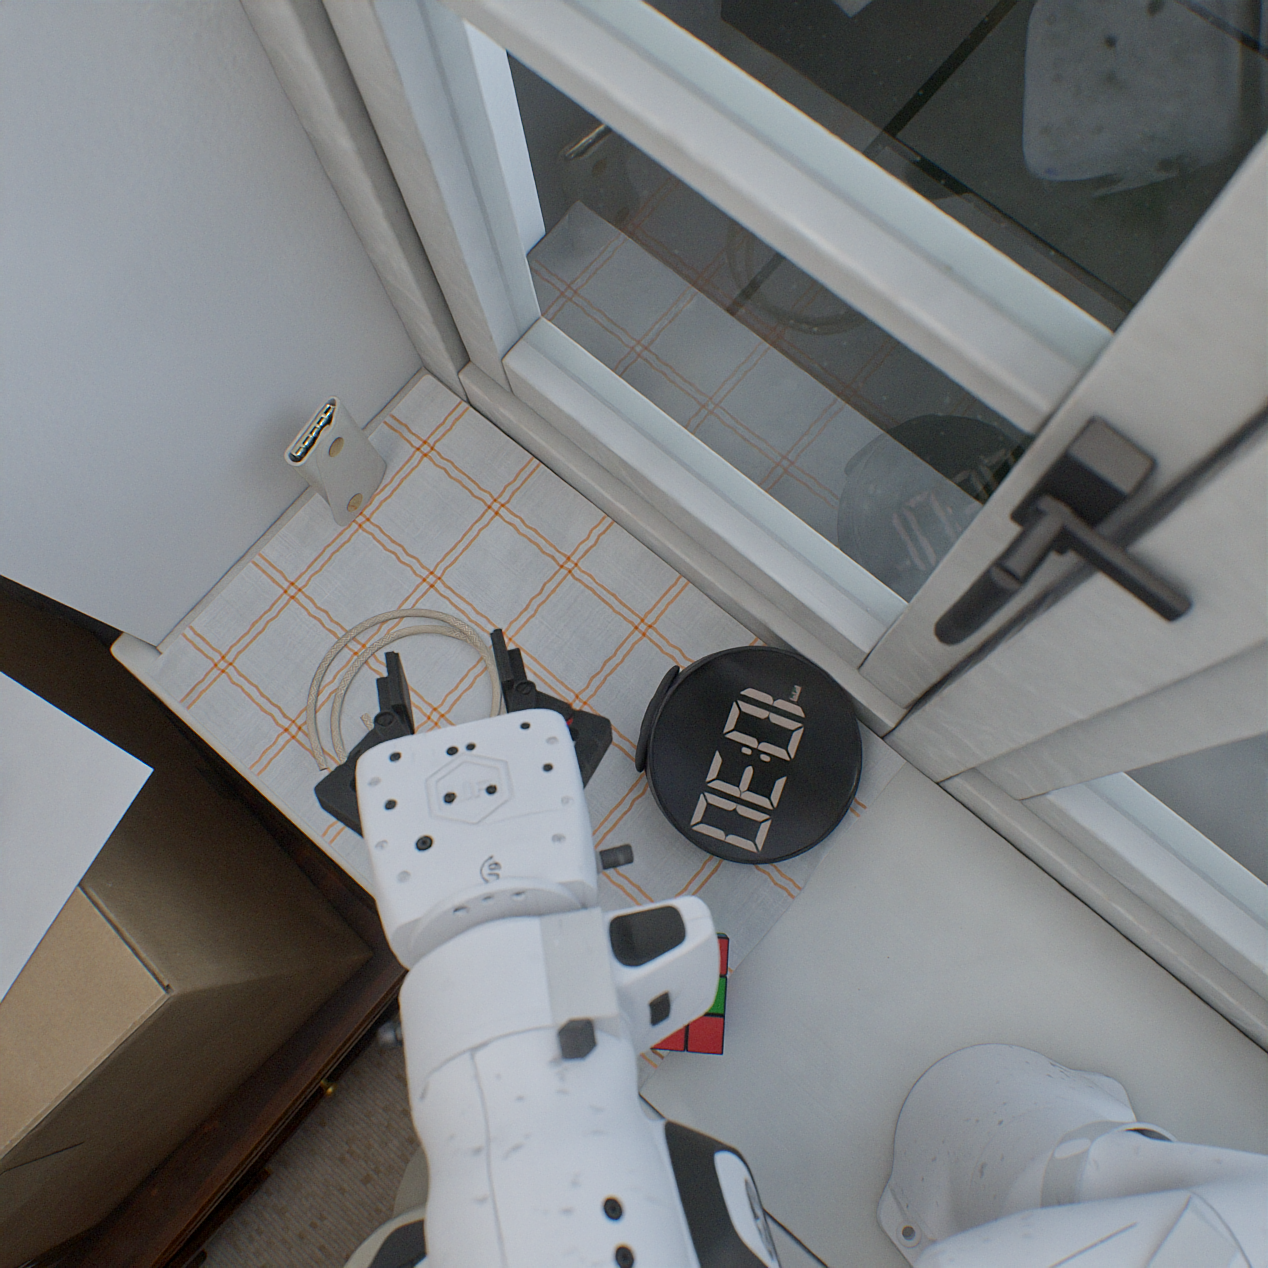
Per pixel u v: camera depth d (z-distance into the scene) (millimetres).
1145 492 360
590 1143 387
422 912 469
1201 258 265
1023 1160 581
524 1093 399
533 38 411
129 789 792
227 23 540
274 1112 1234
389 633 856
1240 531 316
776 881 810
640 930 450
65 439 641
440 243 667
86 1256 1210
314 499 887
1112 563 361
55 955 771
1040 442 381
